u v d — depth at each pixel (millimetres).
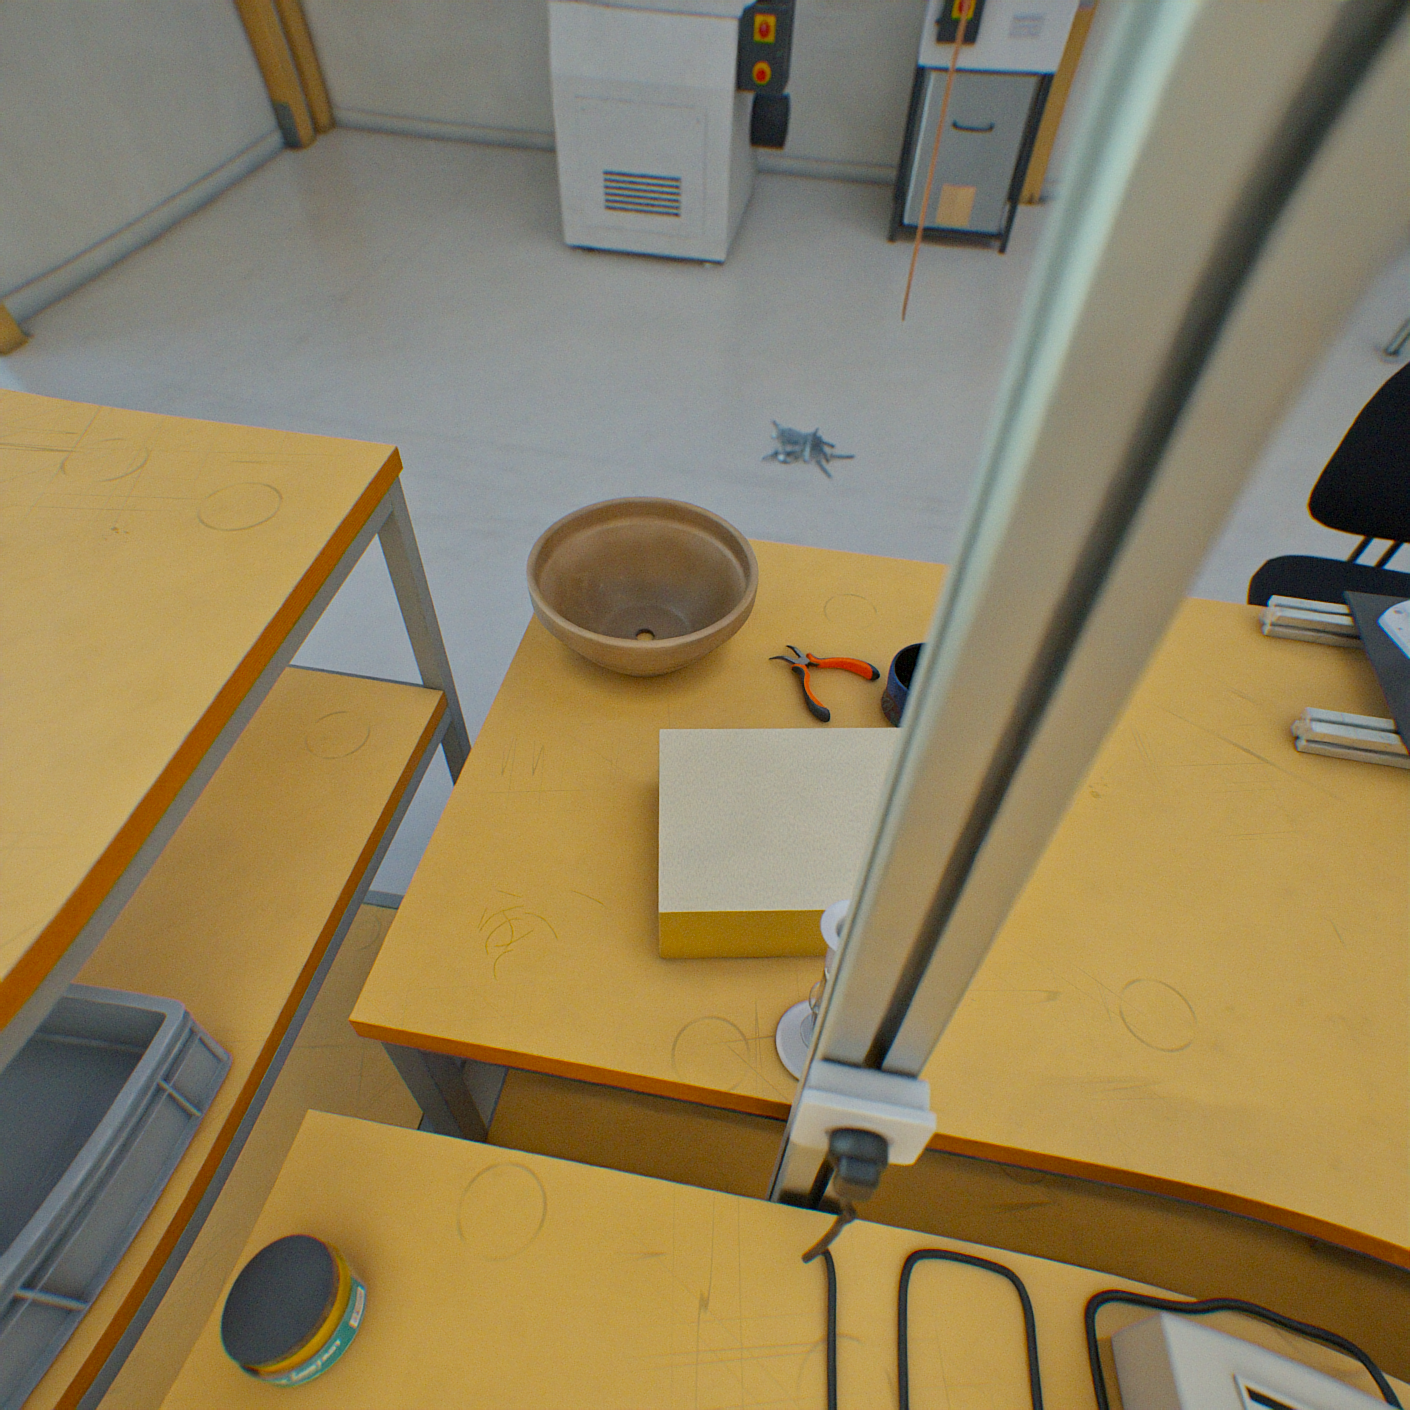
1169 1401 637
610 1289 737
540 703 1142
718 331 3360
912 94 3904
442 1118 1099
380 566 2452
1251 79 182
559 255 3737
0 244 3145
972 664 303
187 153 3830
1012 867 384
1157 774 1098
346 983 1544
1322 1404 633
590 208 3590
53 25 3345
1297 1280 1175
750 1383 701
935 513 2680
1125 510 270
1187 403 239
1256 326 211
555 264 3682
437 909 952
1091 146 222
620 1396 694
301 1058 1461
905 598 1292
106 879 614
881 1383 705
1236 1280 1168
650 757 1091
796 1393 699
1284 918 976
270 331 3259
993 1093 847
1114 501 270
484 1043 863
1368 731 1099
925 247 3897
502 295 3493
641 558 1247
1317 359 215
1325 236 198
